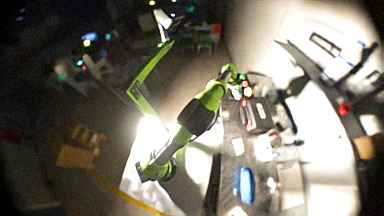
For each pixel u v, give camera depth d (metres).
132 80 0.225
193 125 0.186
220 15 3.656
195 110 0.186
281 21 0.531
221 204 0.350
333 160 0.163
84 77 1.677
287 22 0.467
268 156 0.406
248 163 0.454
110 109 2.023
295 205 0.225
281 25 0.548
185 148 0.535
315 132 0.311
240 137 0.553
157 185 0.422
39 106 3.845
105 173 1.171
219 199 0.369
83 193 0.900
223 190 0.394
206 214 0.653
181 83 2.186
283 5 0.434
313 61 0.320
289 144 0.429
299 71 0.450
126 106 2.002
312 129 0.336
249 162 0.456
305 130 0.389
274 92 0.605
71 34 7.289
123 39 2.938
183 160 0.495
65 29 6.172
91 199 0.863
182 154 0.516
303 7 0.268
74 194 0.847
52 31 4.627
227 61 2.535
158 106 1.886
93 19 9.662
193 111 0.186
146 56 1.539
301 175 0.310
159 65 2.803
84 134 1.298
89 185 1.010
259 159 0.451
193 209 0.334
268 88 0.635
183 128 0.202
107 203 0.869
